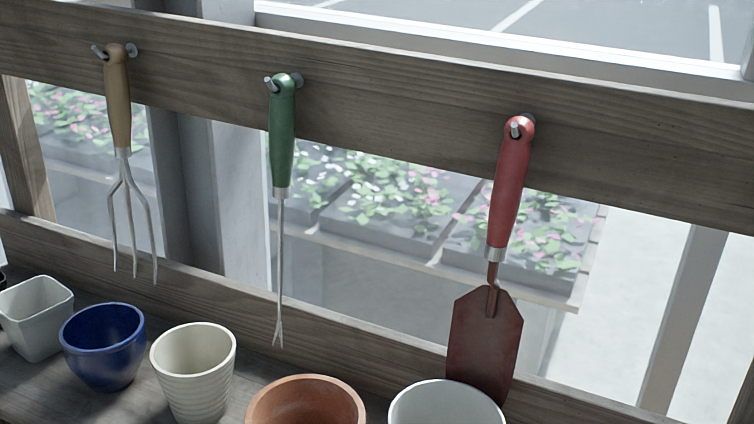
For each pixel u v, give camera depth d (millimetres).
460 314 605
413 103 574
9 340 791
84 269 883
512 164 514
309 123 629
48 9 708
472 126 560
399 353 708
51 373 763
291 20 772
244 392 749
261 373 777
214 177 791
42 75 756
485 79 538
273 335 781
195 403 673
